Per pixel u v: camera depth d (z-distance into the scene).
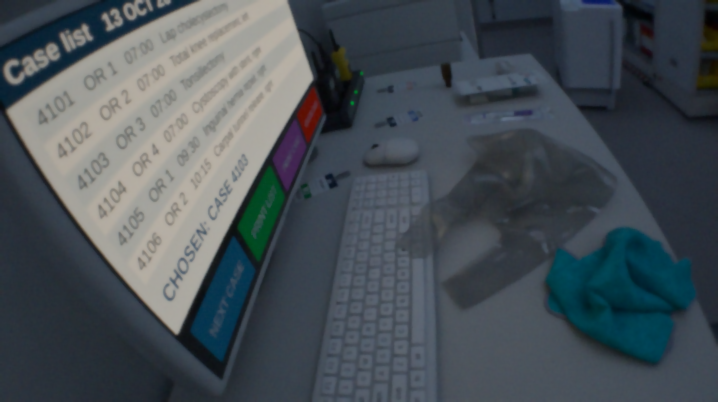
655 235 0.423
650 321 0.326
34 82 0.149
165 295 0.245
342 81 1.041
